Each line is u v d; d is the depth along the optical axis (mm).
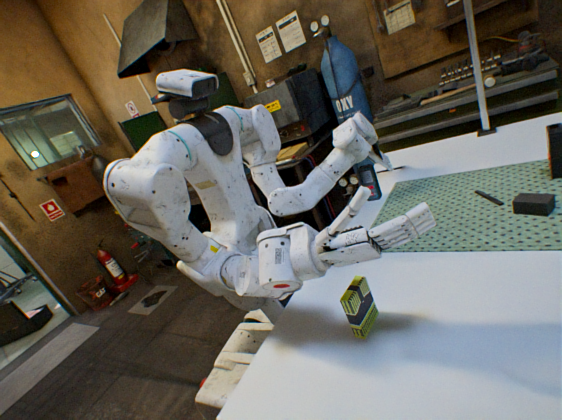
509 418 369
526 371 406
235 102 2549
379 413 431
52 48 3241
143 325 2457
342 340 567
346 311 536
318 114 2095
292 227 521
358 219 956
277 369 568
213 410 1070
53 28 3239
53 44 3253
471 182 874
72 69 3371
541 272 528
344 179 1851
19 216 2857
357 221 947
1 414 2157
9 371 2684
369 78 2047
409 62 1872
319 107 2121
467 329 489
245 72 2416
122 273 3346
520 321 467
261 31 2225
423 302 571
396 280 650
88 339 2621
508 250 598
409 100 1636
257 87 2471
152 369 1929
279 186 978
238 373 1112
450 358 459
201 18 2394
